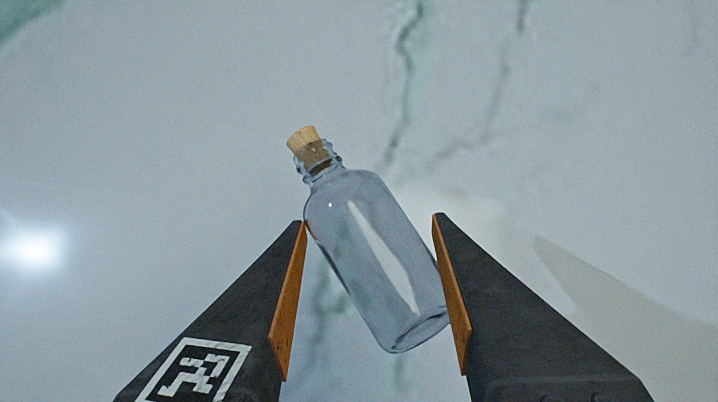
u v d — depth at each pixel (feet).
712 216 0.966
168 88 0.976
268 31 1.005
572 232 0.951
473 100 0.993
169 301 0.901
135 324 0.892
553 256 0.941
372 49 1.006
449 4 1.030
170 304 0.900
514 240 0.944
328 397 0.881
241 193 0.942
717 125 1.002
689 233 0.958
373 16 1.019
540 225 0.951
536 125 0.988
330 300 0.912
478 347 0.313
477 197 0.957
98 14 0.999
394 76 0.997
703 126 1.000
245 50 0.996
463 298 0.362
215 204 0.937
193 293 0.905
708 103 1.010
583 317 0.922
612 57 1.021
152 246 0.918
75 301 0.895
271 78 0.987
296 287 0.445
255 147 0.960
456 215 0.949
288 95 0.982
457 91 0.995
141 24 0.998
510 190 0.962
